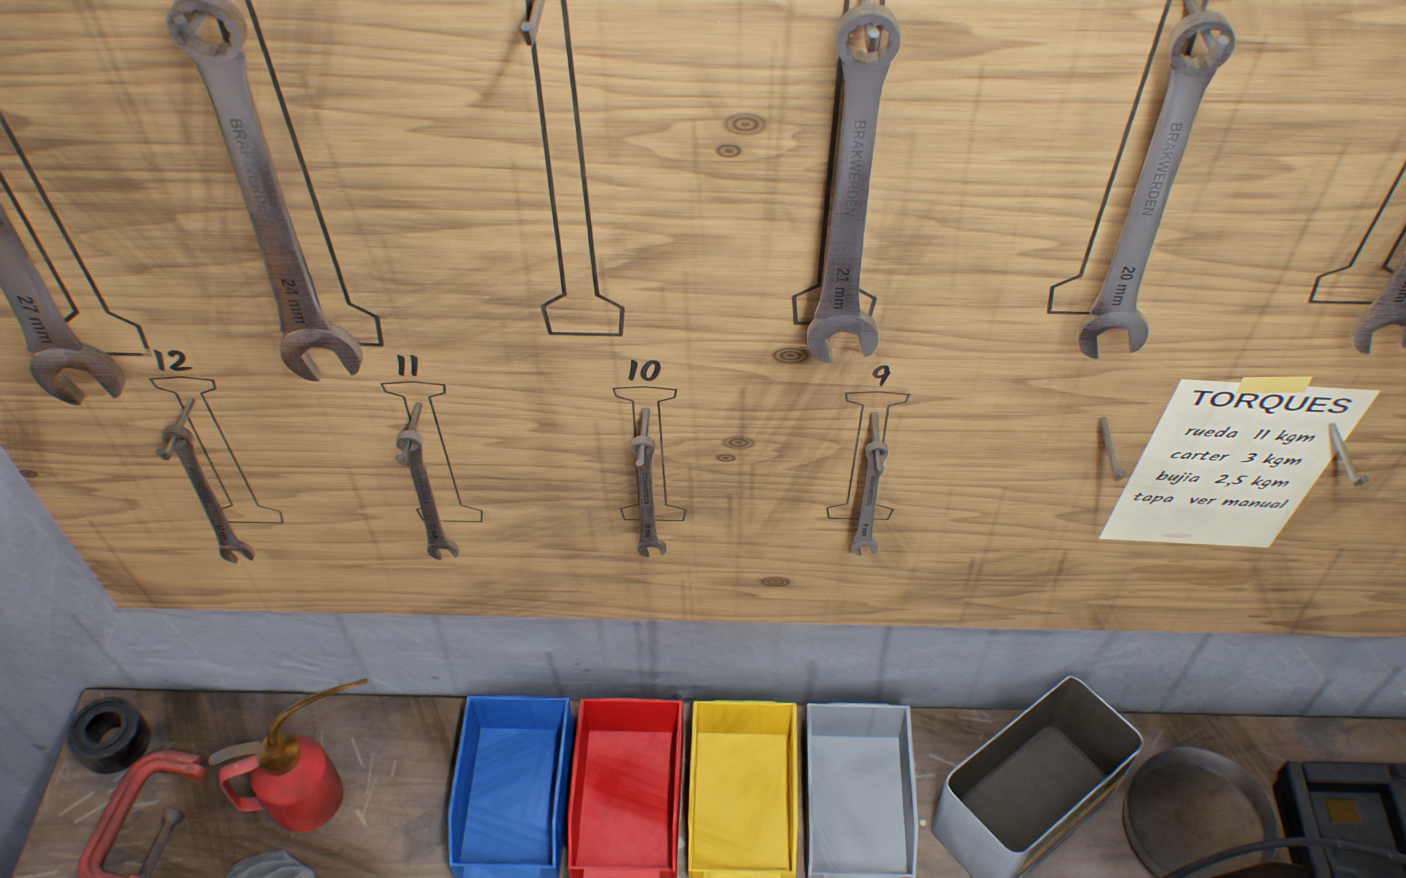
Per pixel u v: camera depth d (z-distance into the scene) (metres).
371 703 1.379
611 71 0.728
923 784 1.328
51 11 0.704
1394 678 1.323
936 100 0.739
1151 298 0.863
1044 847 1.222
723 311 0.881
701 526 1.090
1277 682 1.336
